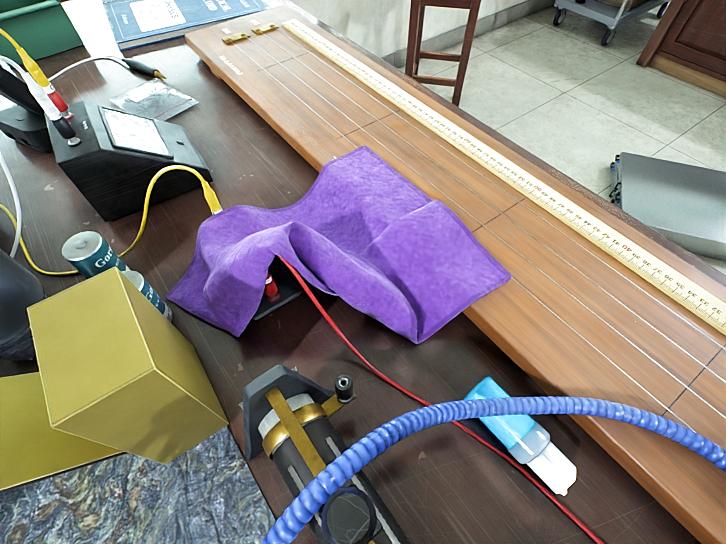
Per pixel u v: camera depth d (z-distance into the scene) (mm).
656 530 256
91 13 742
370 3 1957
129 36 654
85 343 207
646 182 1611
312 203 426
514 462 278
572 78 2245
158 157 404
